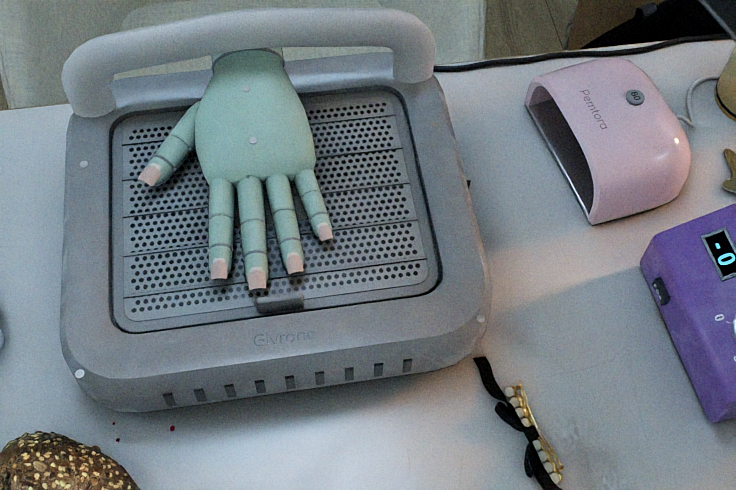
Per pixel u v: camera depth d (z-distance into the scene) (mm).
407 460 593
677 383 628
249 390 580
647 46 794
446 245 610
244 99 632
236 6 1206
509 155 730
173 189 633
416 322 578
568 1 1910
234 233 615
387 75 690
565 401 618
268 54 652
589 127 671
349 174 644
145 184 634
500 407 609
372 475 587
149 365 557
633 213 698
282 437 598
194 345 565
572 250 684
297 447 595
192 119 636
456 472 589
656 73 783
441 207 626
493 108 756
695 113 760
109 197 630
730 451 603
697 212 706
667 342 645
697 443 605
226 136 620
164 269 598
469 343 594
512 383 624
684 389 626
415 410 611
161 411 606
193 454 590
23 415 601
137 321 578
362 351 569
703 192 717
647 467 595
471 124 746
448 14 985
